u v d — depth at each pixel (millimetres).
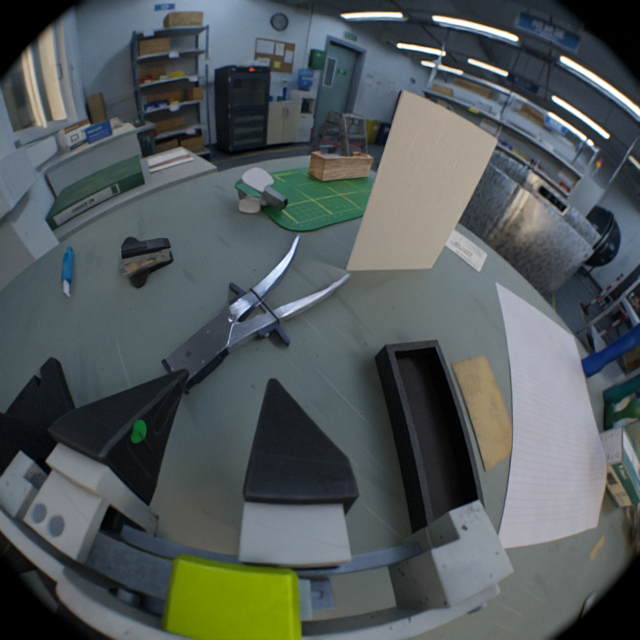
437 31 1711
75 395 95
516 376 160
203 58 1388
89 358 113
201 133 2265
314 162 294
